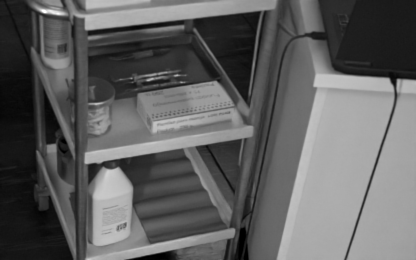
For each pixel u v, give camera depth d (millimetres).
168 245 1836
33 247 2082
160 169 2018
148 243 1847
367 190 1380
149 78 1774
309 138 1413
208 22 2933
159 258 2095
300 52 1490
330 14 1394
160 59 1847
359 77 1306
